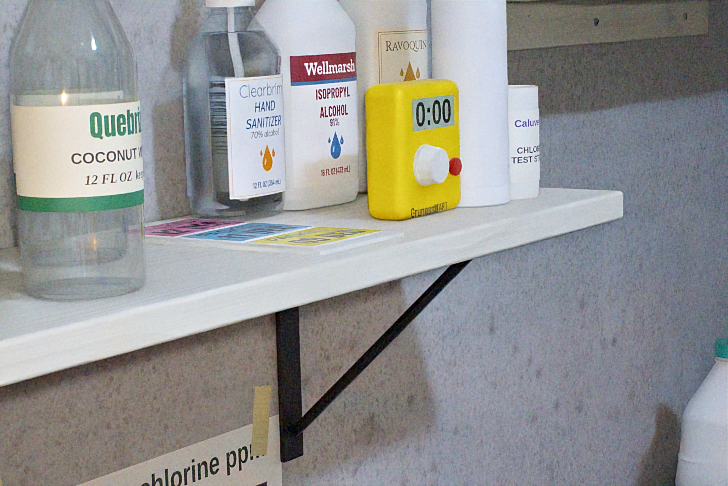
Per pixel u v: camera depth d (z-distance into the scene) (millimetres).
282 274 905
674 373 1839
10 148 1029
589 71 1640
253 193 1111
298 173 1158
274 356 1256
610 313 1705
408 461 1413
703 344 1899
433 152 1093
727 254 1941
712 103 1884
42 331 763
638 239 1749
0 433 1035
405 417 1406
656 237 1784
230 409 1217
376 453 1373
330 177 1178
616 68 1687
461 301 1469
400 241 1008
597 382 1690
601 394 1698
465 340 1478
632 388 1756
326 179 1175
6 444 1040
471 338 1486
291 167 1158
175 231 1050
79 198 826
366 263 967
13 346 747
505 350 1536
